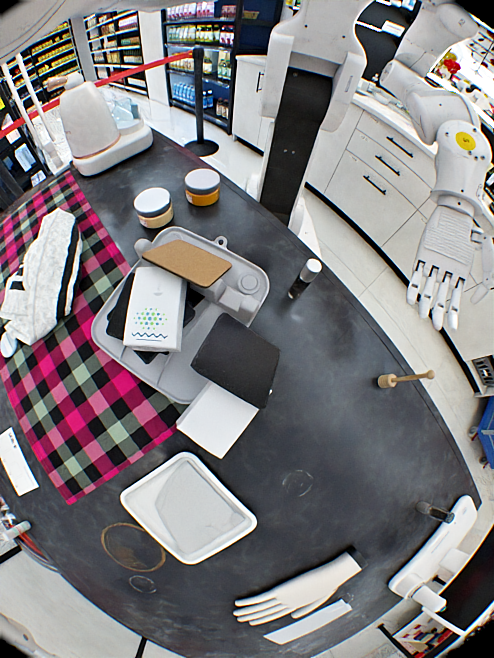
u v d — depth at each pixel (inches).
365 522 9.84
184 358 12.01
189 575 8.35
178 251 11.78
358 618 6.44
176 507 9.60
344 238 56.94
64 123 10.56
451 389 46.88
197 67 35.31
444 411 45.01
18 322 11.33
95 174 15.71
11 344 11.14
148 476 9.77
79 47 60.69
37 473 9.28
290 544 9.41
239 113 53.86
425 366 48.24
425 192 32.46
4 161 35.83
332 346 12.95
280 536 9.58
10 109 19.77
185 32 35.08
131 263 13.59
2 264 12.99
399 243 46.38
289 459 11.01
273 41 8.19
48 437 10.10
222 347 10.56
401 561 8.49
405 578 7.01
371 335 13.34
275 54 9.39
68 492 9.24
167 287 10.69
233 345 10.96
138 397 11.39
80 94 8.88
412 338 50.14
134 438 10.74
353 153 39.78
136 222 14.54
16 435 9.77
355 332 13.31
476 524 32.24
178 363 11.91
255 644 5.73
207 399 10.07
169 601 7.35
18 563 16.07
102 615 18.90
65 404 10.82
